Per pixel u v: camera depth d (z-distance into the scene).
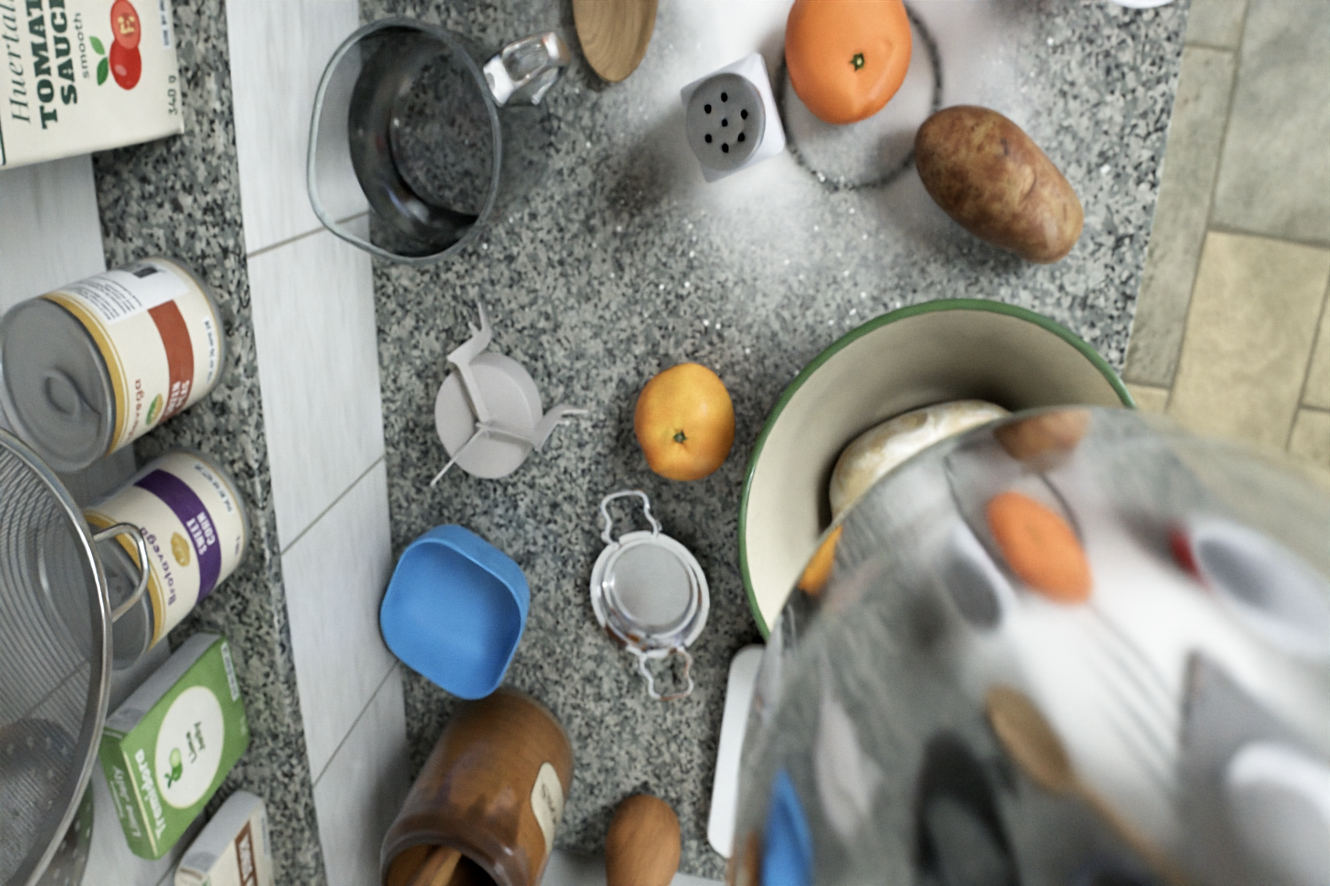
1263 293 1.274
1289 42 1.151
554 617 0.622
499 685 0.651
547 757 0.609
